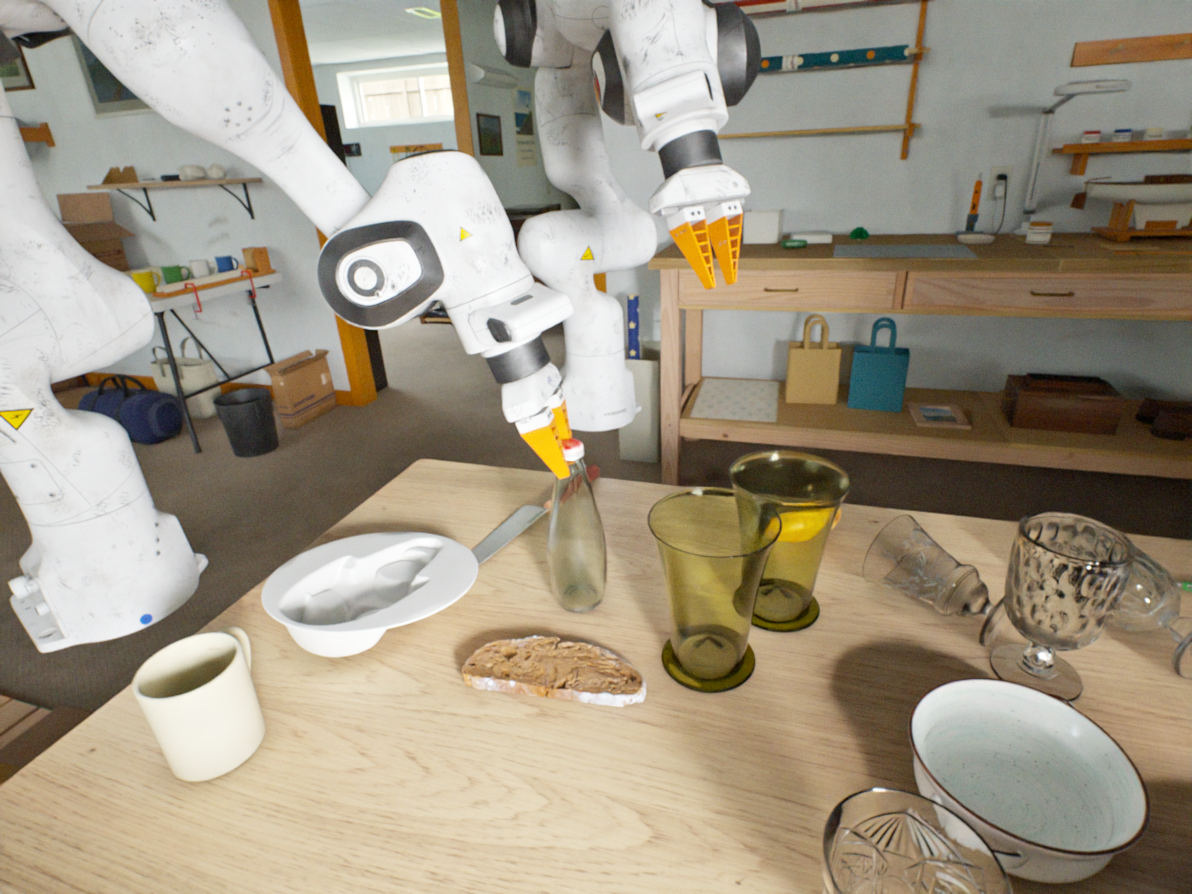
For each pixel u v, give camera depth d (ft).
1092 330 7.804
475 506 3.128
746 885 1.462
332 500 8.430
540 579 2.561
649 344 9.335
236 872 1.541
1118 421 6.854
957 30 7.059
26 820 1.691
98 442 2.201
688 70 1.918
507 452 9.573
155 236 11.618
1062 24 6.779
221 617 2.430
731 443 9.515
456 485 3.340
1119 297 5.919
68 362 2.117
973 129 7.367
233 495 8.686
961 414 7.544
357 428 10.721
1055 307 6.108
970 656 2.078
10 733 4.930
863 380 7.790
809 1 7.092
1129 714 1.845
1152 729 1.795
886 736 1.813
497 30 3.166
